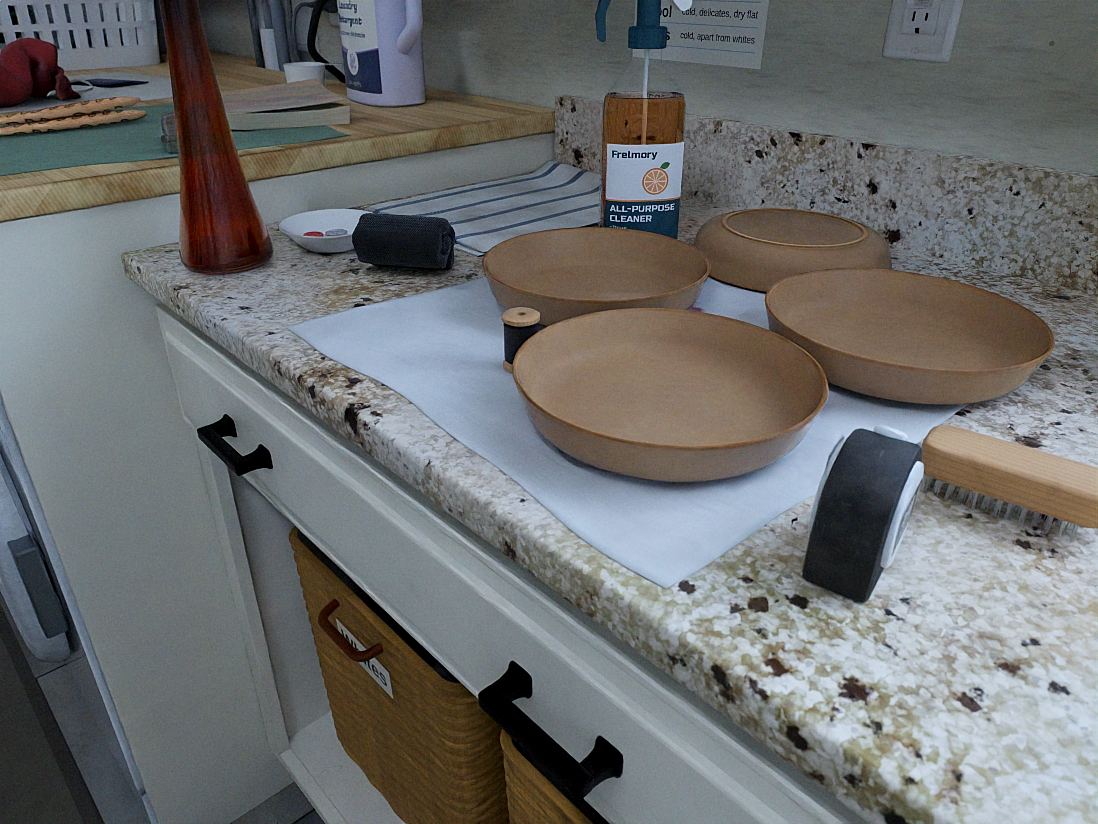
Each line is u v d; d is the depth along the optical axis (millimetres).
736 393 549
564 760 443
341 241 817
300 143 954
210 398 800
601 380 565
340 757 1209
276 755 1229
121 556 973
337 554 692
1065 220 740
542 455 491
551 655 465
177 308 753
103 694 1058
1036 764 302
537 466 480
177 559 1027
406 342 638
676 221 826
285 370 603
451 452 495
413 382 576
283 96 1124
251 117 1017
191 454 987
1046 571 399
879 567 374
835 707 325
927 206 827
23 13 1521
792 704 326
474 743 872
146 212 852
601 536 421
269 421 695
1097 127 717
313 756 1211
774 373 557
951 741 311
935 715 322
